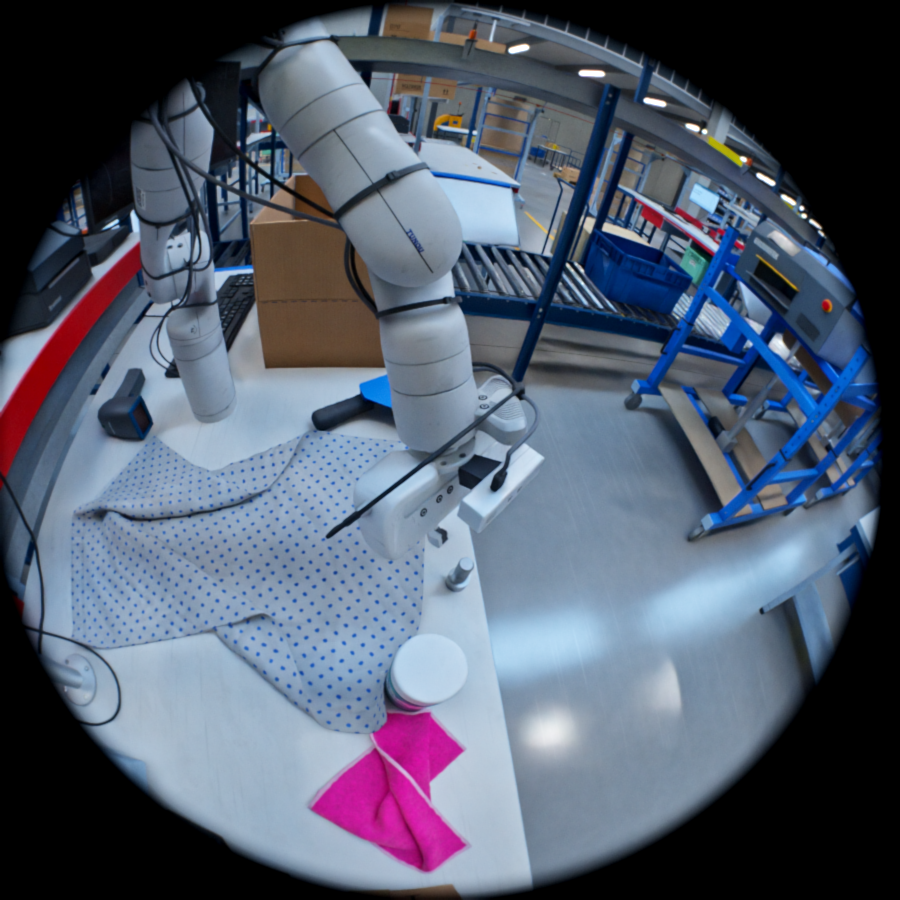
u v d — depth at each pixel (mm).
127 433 550
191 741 315
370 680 421
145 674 350
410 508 347
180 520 502
